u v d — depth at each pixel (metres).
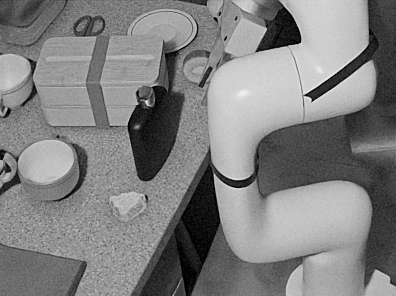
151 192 1.166
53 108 1.254
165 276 1.211
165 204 1.147
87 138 1.258
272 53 0.834
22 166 1.161
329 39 0.805
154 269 1.163
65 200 1.165
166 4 1.502
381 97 1.317
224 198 0.882
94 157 1.227
